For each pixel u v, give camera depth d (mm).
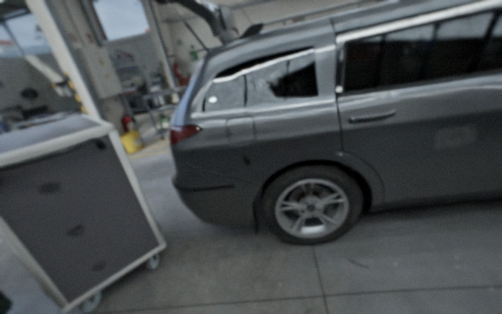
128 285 1651
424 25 1263
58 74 8254
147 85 8265
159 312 1427
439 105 1237
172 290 1549
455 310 1167
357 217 1564
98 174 1318
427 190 1461
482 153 1312
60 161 1197
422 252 1472
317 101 1314
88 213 1323
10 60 7660
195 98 1405
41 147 1140
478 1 1231
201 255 1781
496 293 1208
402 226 1683
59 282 1299
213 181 1475
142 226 1541
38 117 5212
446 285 1276
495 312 1138
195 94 1409
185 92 1464
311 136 1313
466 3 1236
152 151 4240
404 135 1284
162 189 2856
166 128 4783
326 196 1595
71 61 3626
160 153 4063
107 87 4082
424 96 1245
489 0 1237
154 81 7890
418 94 1251
